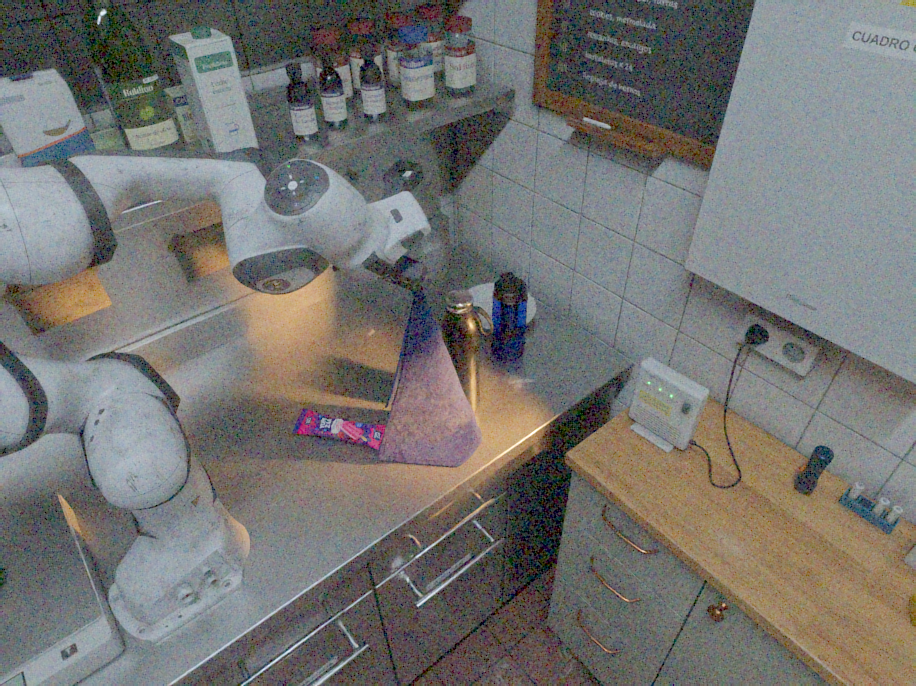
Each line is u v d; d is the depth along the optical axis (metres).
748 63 0.802
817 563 0.986
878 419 1.007
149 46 1.047
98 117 1.051
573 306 1.500
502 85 1.288
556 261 1.477
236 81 0.940
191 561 0.910
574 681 1.688
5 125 0.870
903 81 0.679
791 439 1.164
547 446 1.355
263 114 1.184
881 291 0.797
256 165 0.702
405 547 1.167
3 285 1.084
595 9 1.071
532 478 1.392
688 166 1.077
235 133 0.980
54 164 0.580
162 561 0.897
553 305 1.563
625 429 1.209
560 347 1.399
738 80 0.822
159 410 0.766
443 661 1.734
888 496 1.055
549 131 1.303
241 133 0.986
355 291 1.581
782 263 0.889
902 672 0.858
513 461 1.281
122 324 1.264
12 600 0.899
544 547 1.692
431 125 1.178
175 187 0.682
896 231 0.752
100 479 0.698
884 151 0.724
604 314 1.424
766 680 1.027
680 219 1.140
